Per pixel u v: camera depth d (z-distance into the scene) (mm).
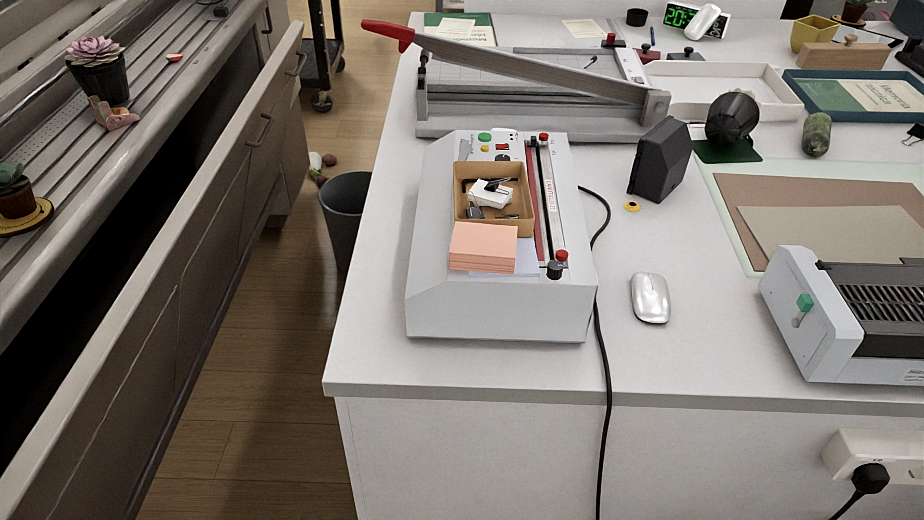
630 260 1072
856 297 853
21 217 978
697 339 935
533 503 1102
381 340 924
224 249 1570
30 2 1582
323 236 2532
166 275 1088
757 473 1010
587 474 1030
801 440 943
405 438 974
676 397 864
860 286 866
